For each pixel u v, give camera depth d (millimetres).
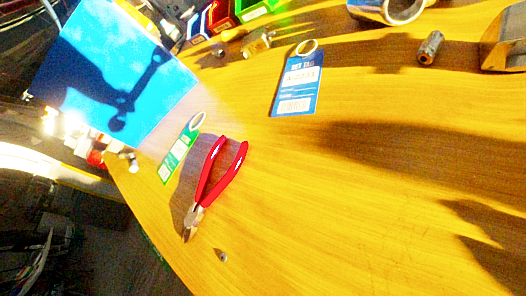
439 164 115
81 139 1831
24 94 3741
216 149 249
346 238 129
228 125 272
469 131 109
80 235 2815
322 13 287
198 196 222
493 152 93
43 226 2673
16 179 4402
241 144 222
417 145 130
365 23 221
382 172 136
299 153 186
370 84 177
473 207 90
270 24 369
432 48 136
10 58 3600
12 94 4136
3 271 2873
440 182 110
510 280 69
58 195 1711
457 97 123
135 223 1878
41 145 1312
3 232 3934
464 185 99
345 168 154
